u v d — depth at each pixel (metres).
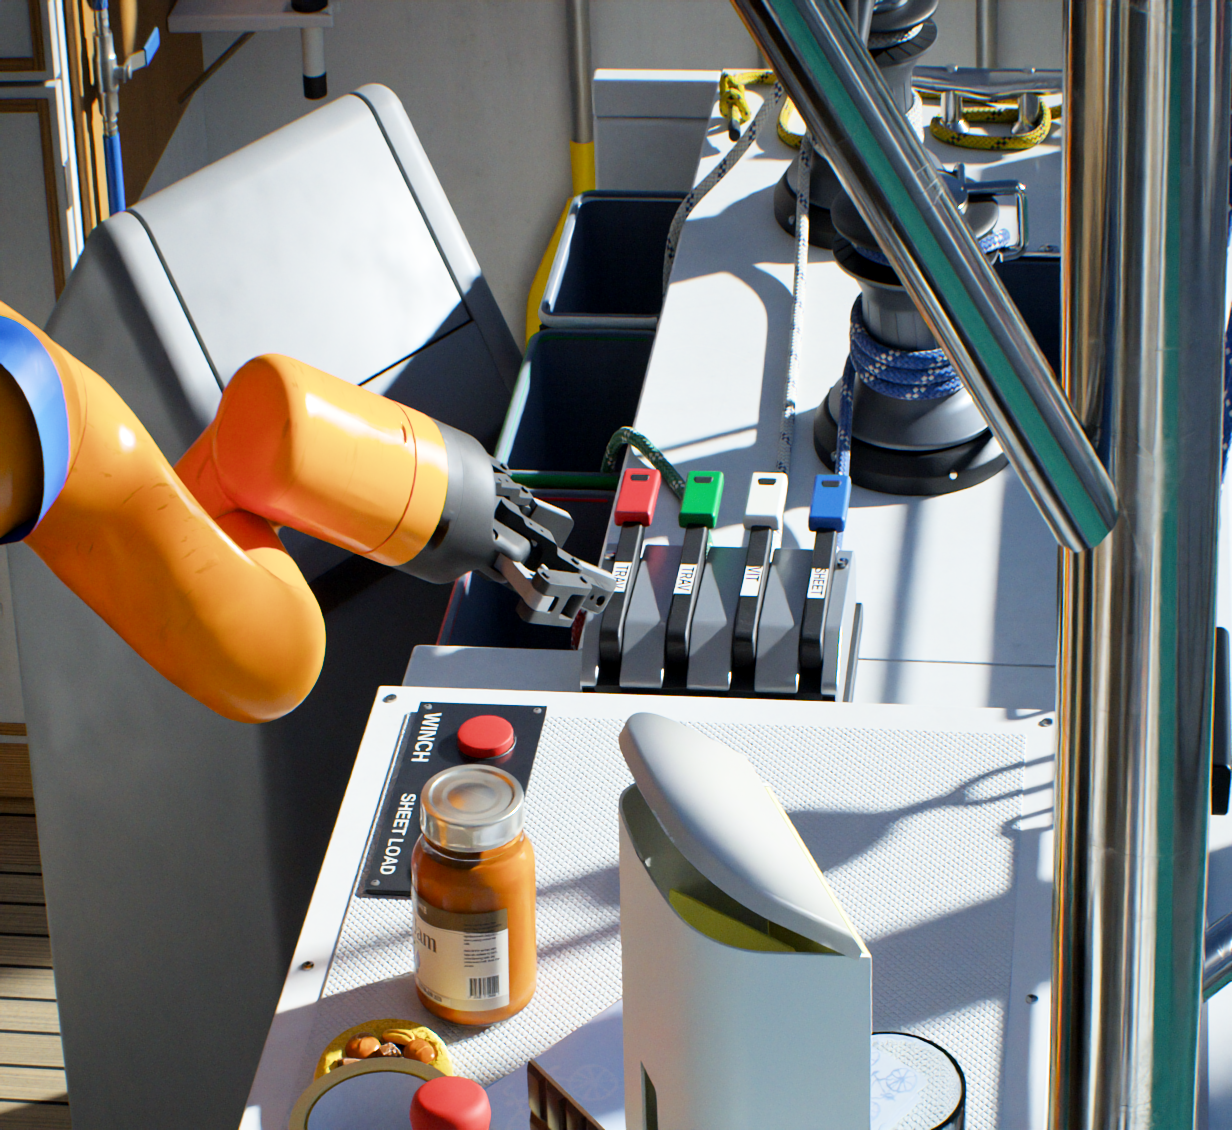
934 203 0.928
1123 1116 1.103
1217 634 2.334
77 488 1.952
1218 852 2.219
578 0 4.057
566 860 2.218
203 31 3.998
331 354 3.030
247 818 3.059
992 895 2.167
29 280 3.736
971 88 3.110
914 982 2.104
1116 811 1.060
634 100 3.267
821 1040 1.623
